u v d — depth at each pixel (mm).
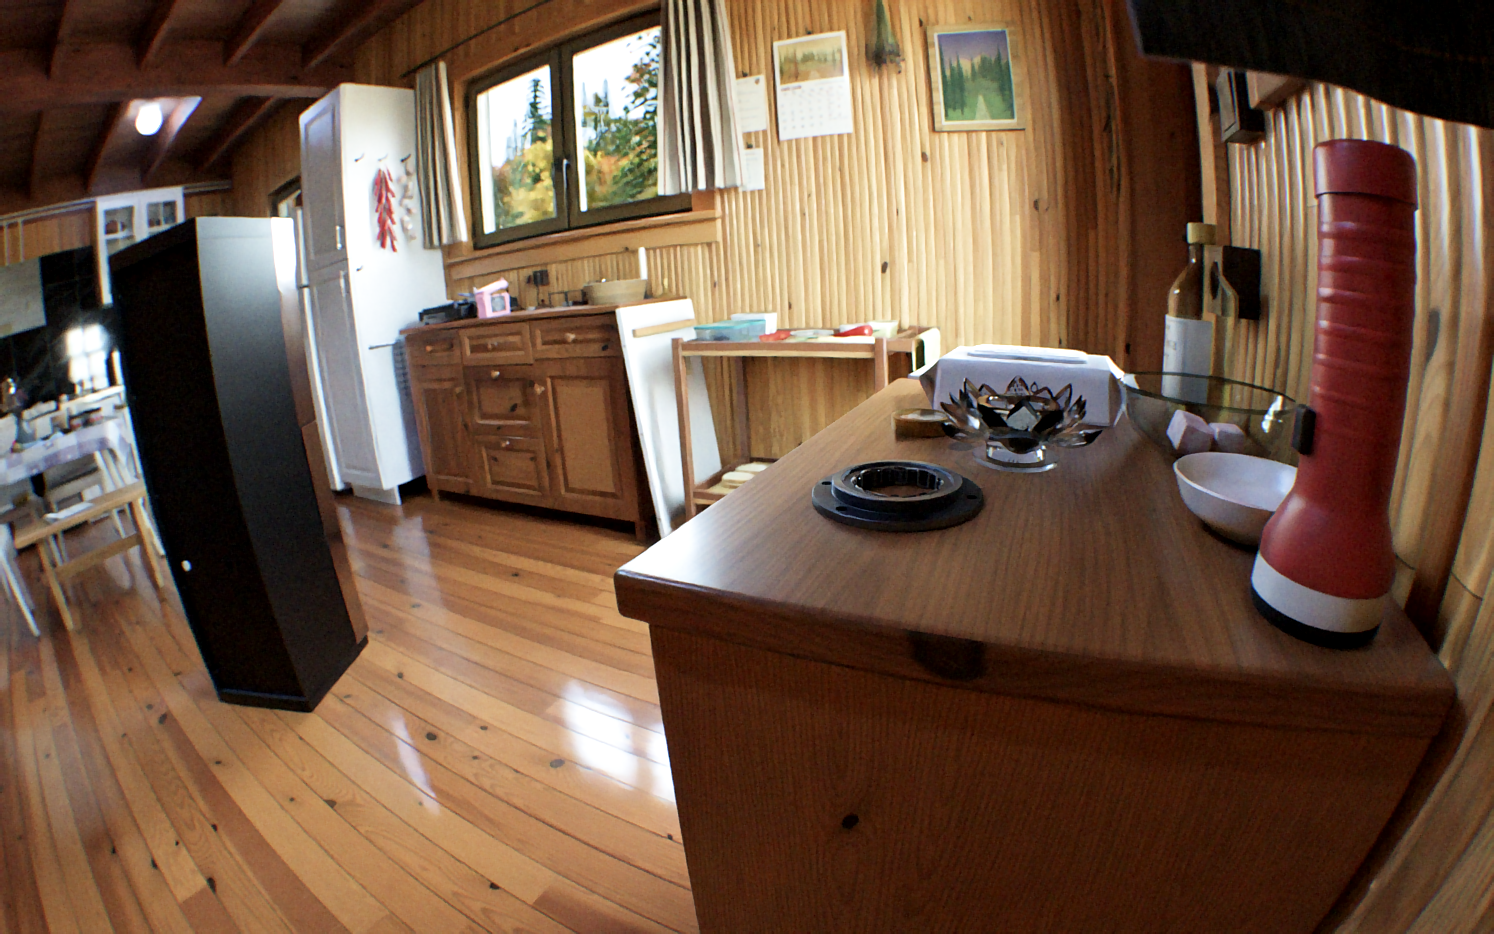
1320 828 167
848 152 1999
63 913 598
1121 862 218
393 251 2752
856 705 256
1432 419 178
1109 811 215
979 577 262
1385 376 144
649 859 1018
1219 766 187
